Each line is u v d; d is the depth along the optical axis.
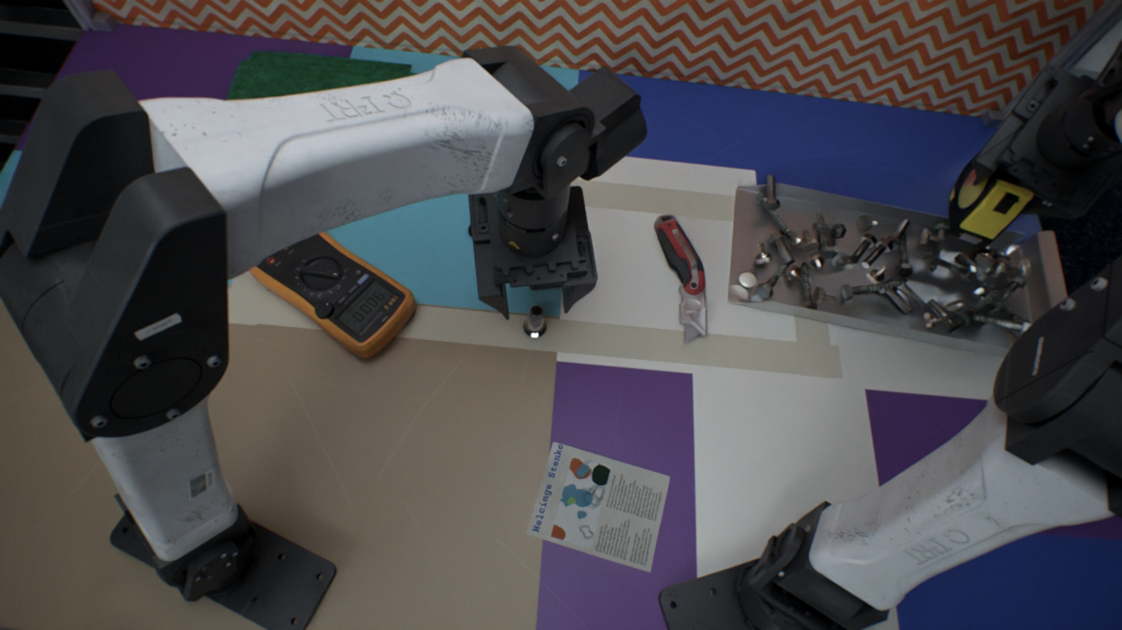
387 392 0.643
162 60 0.815
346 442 0.618
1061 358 0.277
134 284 0.215
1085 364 0.262
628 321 0.700
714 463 0.637
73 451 0.593
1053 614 0.596
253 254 0.266
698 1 0.755
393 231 0.728
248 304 0.673
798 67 0.833
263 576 0.550
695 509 0.616
